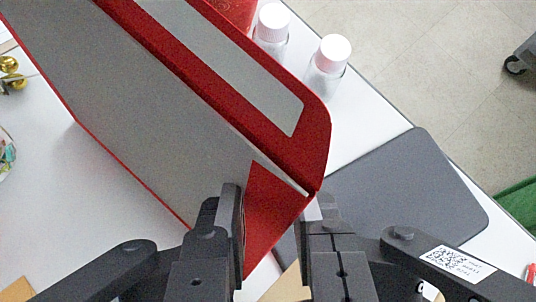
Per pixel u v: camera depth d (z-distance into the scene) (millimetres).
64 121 449
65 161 436
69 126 448
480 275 100
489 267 103
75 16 151
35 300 99
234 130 120
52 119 448
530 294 93
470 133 1469
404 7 1610
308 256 128
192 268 99
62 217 418
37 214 416
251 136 121
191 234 125
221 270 98
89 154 440
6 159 413
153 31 116
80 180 431
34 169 430
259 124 111
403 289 117
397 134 486
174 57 119
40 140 440
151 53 131
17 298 388
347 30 1549
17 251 404
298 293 326
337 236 120
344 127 481
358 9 1584
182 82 123
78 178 431
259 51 84
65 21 166
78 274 109
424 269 106
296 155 108
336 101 491
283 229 160
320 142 94
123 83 173
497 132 1481
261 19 415
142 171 351
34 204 419
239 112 115
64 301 99
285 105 92
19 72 461
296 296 325
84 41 168
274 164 118
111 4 124
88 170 435
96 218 421
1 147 402
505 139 1476
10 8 234
